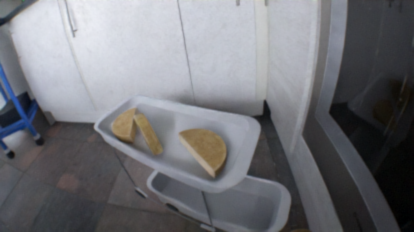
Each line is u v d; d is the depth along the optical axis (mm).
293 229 372
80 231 413
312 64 368
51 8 665
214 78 780
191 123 465
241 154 312
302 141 410
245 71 752
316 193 300
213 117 458
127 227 456
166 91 831
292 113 485
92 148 846
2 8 884
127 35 716
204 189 294
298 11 374
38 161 734
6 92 978
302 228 364
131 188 616
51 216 442
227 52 720
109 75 817
